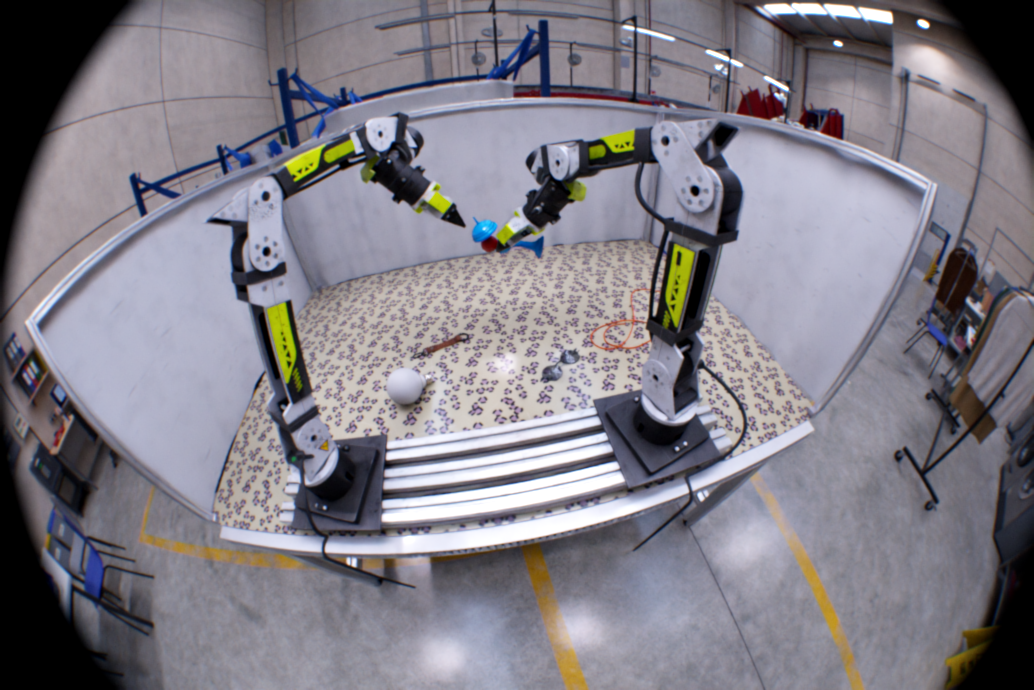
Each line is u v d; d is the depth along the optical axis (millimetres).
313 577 922
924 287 3356
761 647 628
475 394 645
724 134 225
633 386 645
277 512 414
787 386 609
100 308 144
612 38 7162
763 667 552
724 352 711
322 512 378
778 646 601
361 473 439
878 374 1633
